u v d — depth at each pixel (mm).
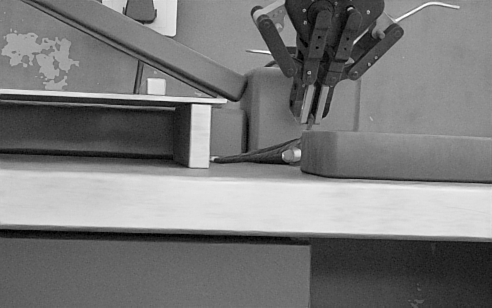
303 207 662
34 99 871
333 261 1374
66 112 946
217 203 654
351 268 1378
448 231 677
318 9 856
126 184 645
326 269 1373
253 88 964
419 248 1390
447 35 1381
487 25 1389
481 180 710
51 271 662
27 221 637
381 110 1373
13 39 1299
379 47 895
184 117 823
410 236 674
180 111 872
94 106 950
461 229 678
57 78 1309
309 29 868
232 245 679
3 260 657
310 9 859
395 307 1389
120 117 953
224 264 678
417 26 1375
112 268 668
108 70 1318
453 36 1383
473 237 680
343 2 864
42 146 944
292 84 912
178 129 889
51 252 662
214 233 656
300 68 890
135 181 645
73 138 948
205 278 677
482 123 1395
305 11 858
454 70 1385
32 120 942
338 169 695
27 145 942
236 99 993
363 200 667
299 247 685
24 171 637
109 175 644
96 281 667
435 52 1380
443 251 1395
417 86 1379
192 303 677
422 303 1395
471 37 1386
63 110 945
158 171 694
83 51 1313
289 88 965
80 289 666
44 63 1306
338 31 877
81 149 949
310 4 856
